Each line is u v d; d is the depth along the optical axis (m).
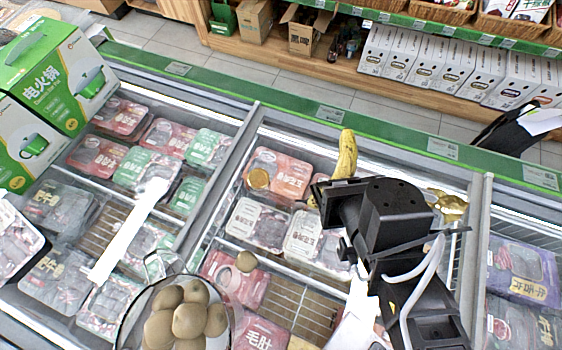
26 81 0.651
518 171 0.689
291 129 0.825
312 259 0.739
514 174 0.684
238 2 2.066
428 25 1.409
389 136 0.751
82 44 0.748
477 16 1.307
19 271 0.615
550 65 1.444
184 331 0.358
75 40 0.727
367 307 0.732
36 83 0.673
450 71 1.554
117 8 2.324
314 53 1.914
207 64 2.087
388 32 1.653
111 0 2.249
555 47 1.269
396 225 0.262
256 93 0.845
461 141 1.682
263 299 0.825
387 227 0.263
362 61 1.718
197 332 0.369
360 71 1.791
